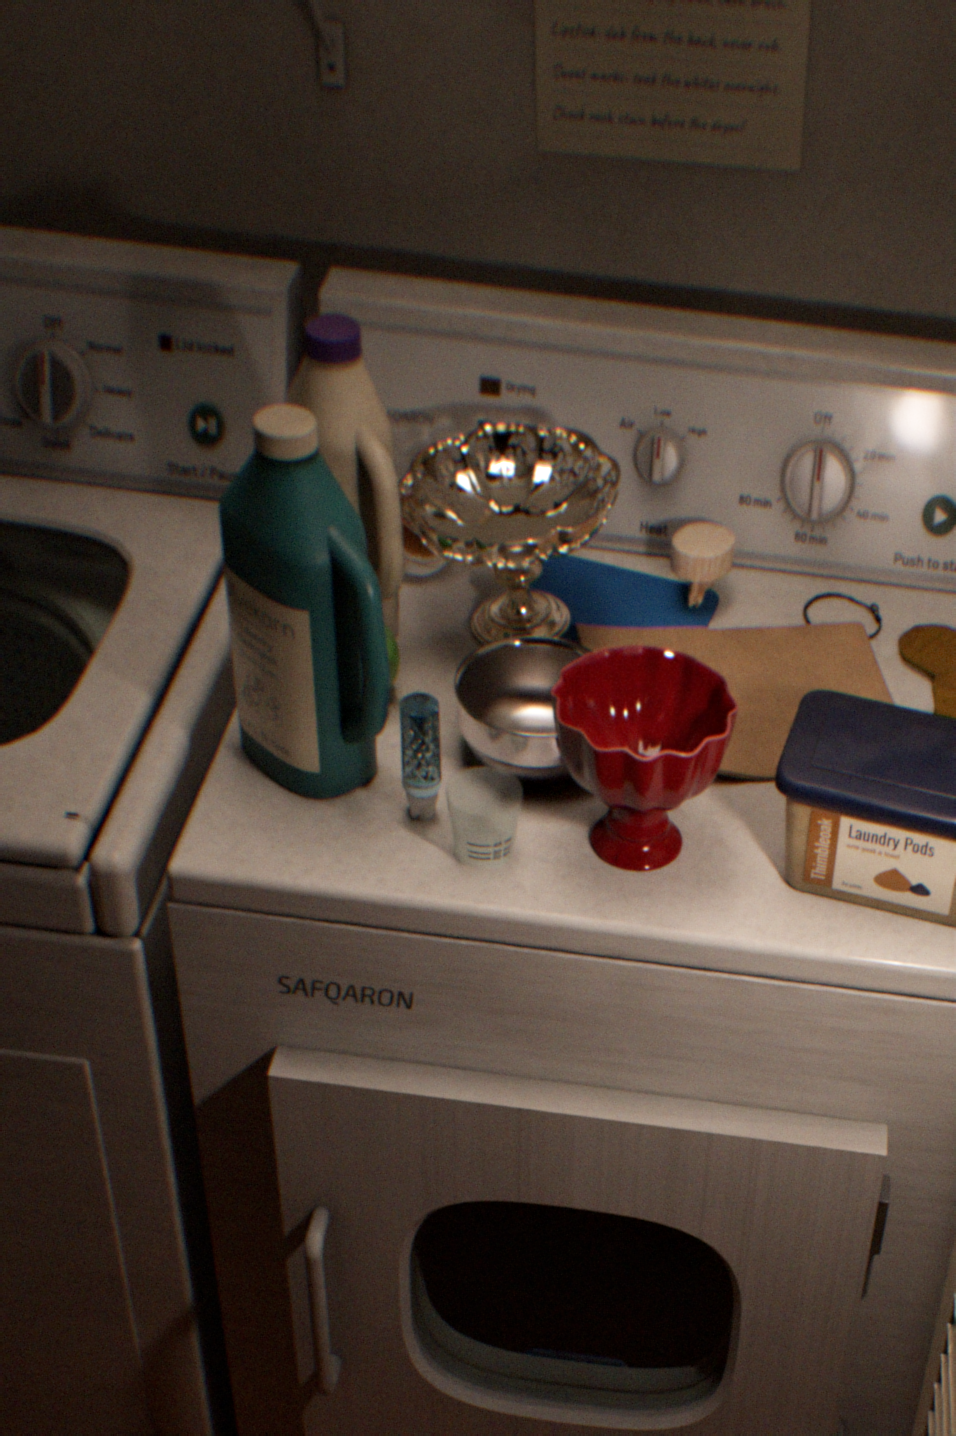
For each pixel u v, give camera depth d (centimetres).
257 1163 172.9
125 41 185.8
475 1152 164.4
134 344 185.5
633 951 153.7
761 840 161.1
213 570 182.1
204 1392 194.9
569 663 167.8
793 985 154.5
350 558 146.1
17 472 190.7
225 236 196.7
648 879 156.6
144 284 183.4
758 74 182.2
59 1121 171.4
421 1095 160.8
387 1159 166.0
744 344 182.0
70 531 184.7
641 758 146.0
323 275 198.3
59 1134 172.4
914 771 150.4
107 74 187.8
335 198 193.3
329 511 146.8
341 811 159.4
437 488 175.7
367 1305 178.2
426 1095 160.8
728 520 188.2
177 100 188.8
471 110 186.8
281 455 144.4
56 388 185.3
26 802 156.0
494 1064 162.7
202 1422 197.6
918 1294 175.7
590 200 191.1
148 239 197.6
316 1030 162.2
